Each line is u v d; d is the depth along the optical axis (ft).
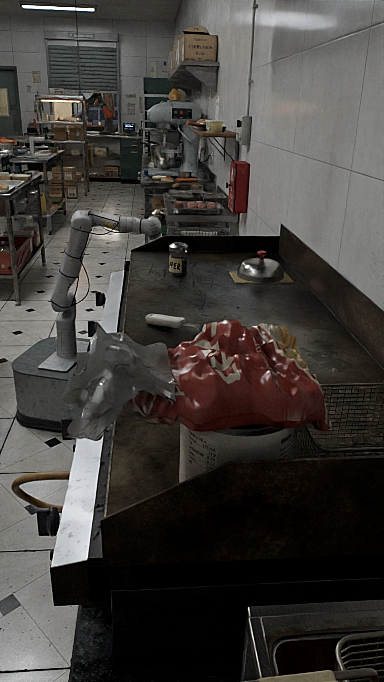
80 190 32.789
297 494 2.471
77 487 3.056
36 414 8.499
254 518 2.506
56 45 34.118
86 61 34.603
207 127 10.662
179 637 2.805
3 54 34.180
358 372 4.129
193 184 13.465
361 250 4.744
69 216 25.055
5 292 14.751
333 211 5.447
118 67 34.834
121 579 2.622
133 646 2.803
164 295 5.688
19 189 13.508
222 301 5.565
